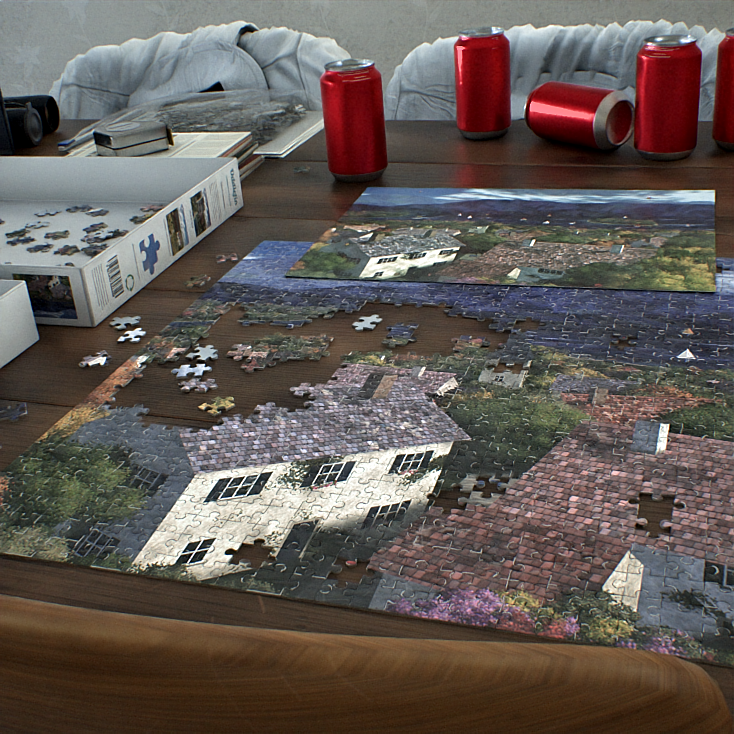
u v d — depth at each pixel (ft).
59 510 1.932
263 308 2.719
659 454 1.941
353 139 3.603
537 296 2.648
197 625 1.144
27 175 3.753
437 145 4.064
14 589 1.738
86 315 2.694
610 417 2.077
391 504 1.863
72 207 3.650
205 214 3.278
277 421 2.170
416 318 2.601
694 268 2.721
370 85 3.545
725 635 1.498
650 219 3.107
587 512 1.795
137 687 1.165
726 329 2.391
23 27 7.031
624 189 3.391
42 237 3.393
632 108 3.747
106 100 5.203
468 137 4.109
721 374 2.201
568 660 1.098
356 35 6.297
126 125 3.824
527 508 1.819
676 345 2.339
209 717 1.167
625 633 1.519
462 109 4.052
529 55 4.504
